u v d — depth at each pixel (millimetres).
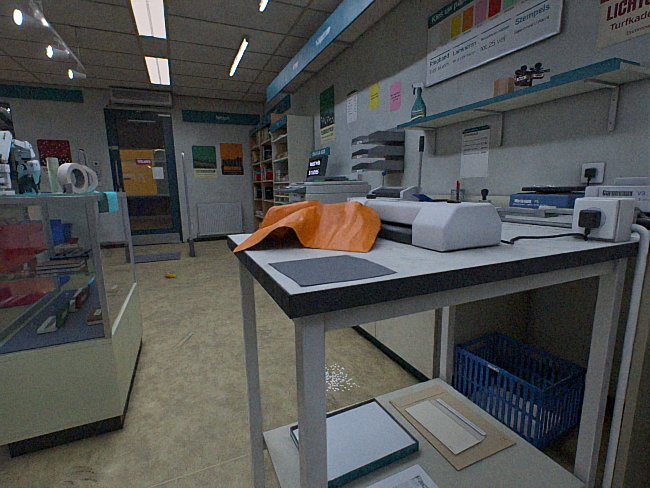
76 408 1329
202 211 6243
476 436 1012
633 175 1329
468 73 2015
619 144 1362
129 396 1634
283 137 4395
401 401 1182
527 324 1804
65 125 5298
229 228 6489
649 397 885
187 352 2072
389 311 515
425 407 1142
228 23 3347
